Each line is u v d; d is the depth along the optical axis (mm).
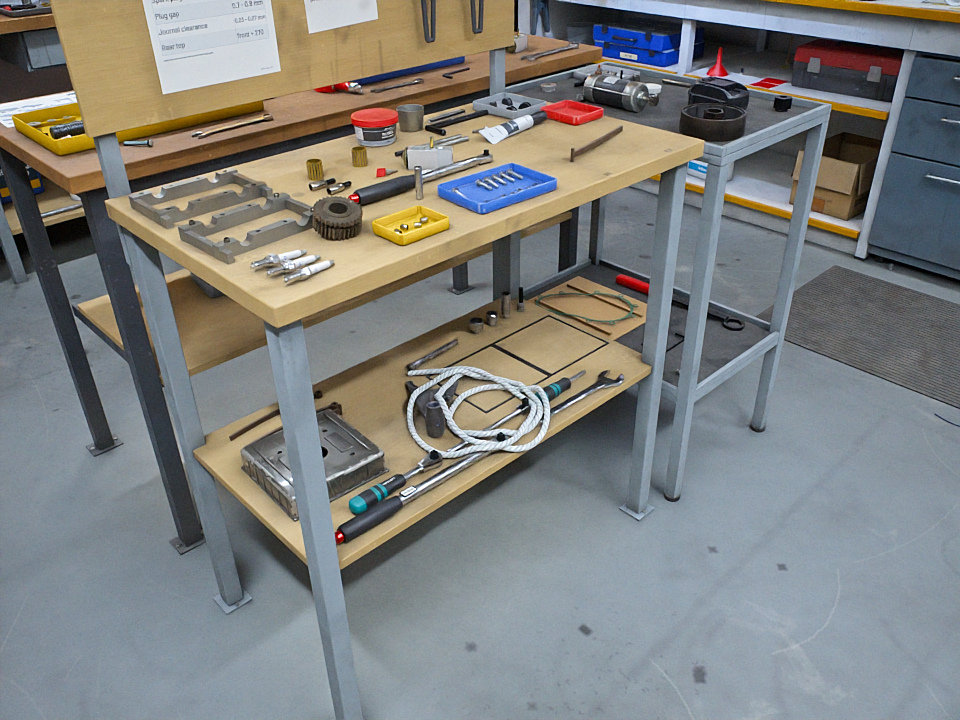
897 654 1612
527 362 1755
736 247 3239
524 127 1546
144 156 1463
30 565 1851
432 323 2761
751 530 1908
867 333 2653
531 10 3816
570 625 1684
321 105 1735
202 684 1579
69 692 1569
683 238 3321
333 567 1257
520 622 1693
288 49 1388
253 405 2370
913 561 1818
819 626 1672
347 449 1436
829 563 1817
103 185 1420
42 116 1637
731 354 1998
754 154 3857
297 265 1052
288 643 1658
